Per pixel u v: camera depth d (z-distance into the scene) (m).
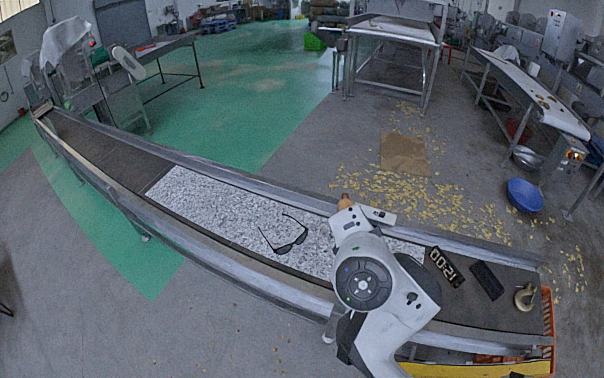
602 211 1.364
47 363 0.525
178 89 3.395
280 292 0.781
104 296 1.000
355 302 0.254
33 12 3.100
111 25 6.462
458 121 2.576
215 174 1.077
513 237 1.330
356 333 0.286
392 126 2.417
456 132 2.376
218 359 0.866
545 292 0.797
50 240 1.205
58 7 3.974
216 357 0.873
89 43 5.809
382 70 3.907
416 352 0.792
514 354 0.507
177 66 4.570
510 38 3.719
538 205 1.449
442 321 0.575
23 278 0.872
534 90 1.780
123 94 1.894
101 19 5.924
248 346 0.932
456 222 1.471
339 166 1.924
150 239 1.357
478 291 0.630
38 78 2.059
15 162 2.065
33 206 1.443
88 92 1.555
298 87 3.201
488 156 2.054
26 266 0.958
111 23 6.418
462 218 1.496
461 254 0.748
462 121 2.584
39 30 3.673
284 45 5.423
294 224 0.868
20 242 1.097
